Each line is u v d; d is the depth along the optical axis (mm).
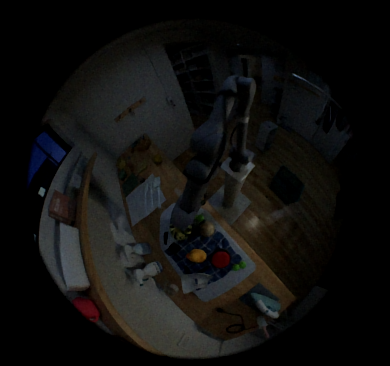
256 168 1445
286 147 1426
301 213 928
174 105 1088
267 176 1339
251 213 1207
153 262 444
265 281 288
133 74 493
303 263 580
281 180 1234
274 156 1433
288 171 1026
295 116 1215
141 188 752
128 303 163
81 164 305
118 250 385
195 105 2631
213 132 177
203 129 186
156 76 679
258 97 2626
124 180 874
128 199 747
